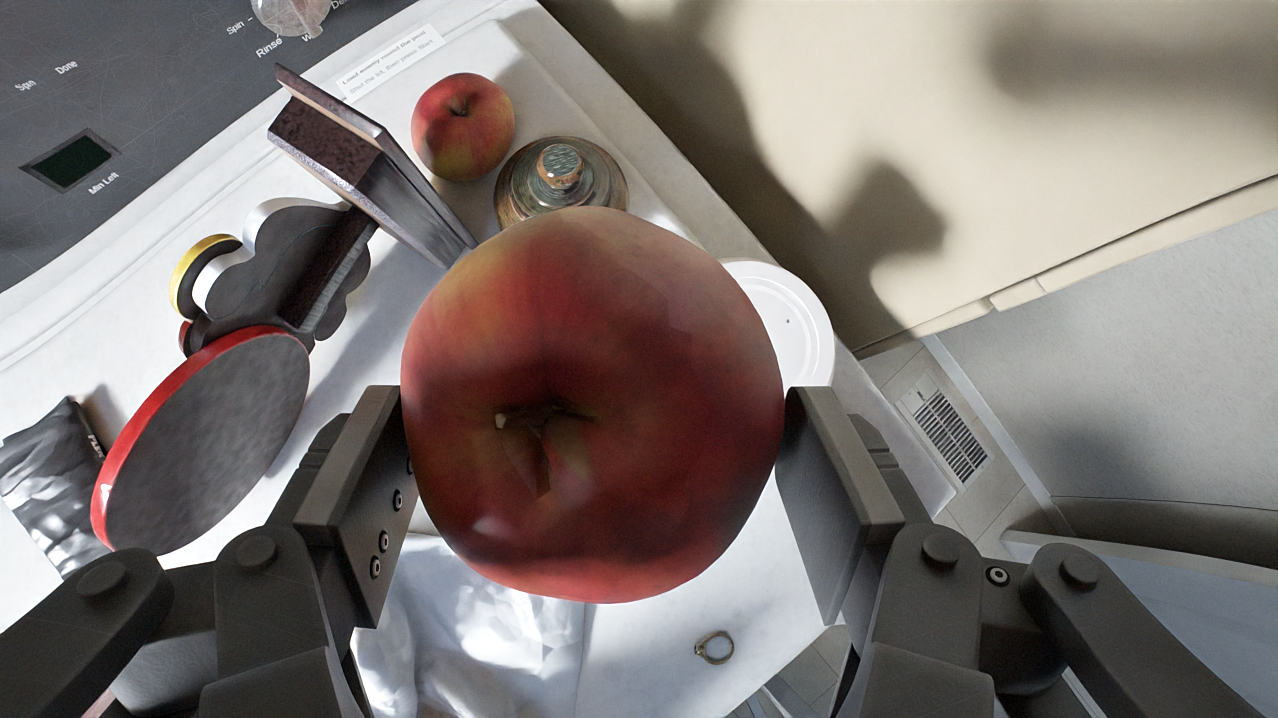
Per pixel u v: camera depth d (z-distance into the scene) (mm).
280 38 379
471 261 90
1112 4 197
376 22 424
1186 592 866
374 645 281
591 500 81
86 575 57
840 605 84
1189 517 965
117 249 393
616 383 81
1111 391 976
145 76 330
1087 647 56
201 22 331
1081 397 1058
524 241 87
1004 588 70
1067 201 275
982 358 1272
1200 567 816
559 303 80
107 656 52
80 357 352
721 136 529
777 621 371
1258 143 188
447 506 85
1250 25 172
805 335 273
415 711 315
